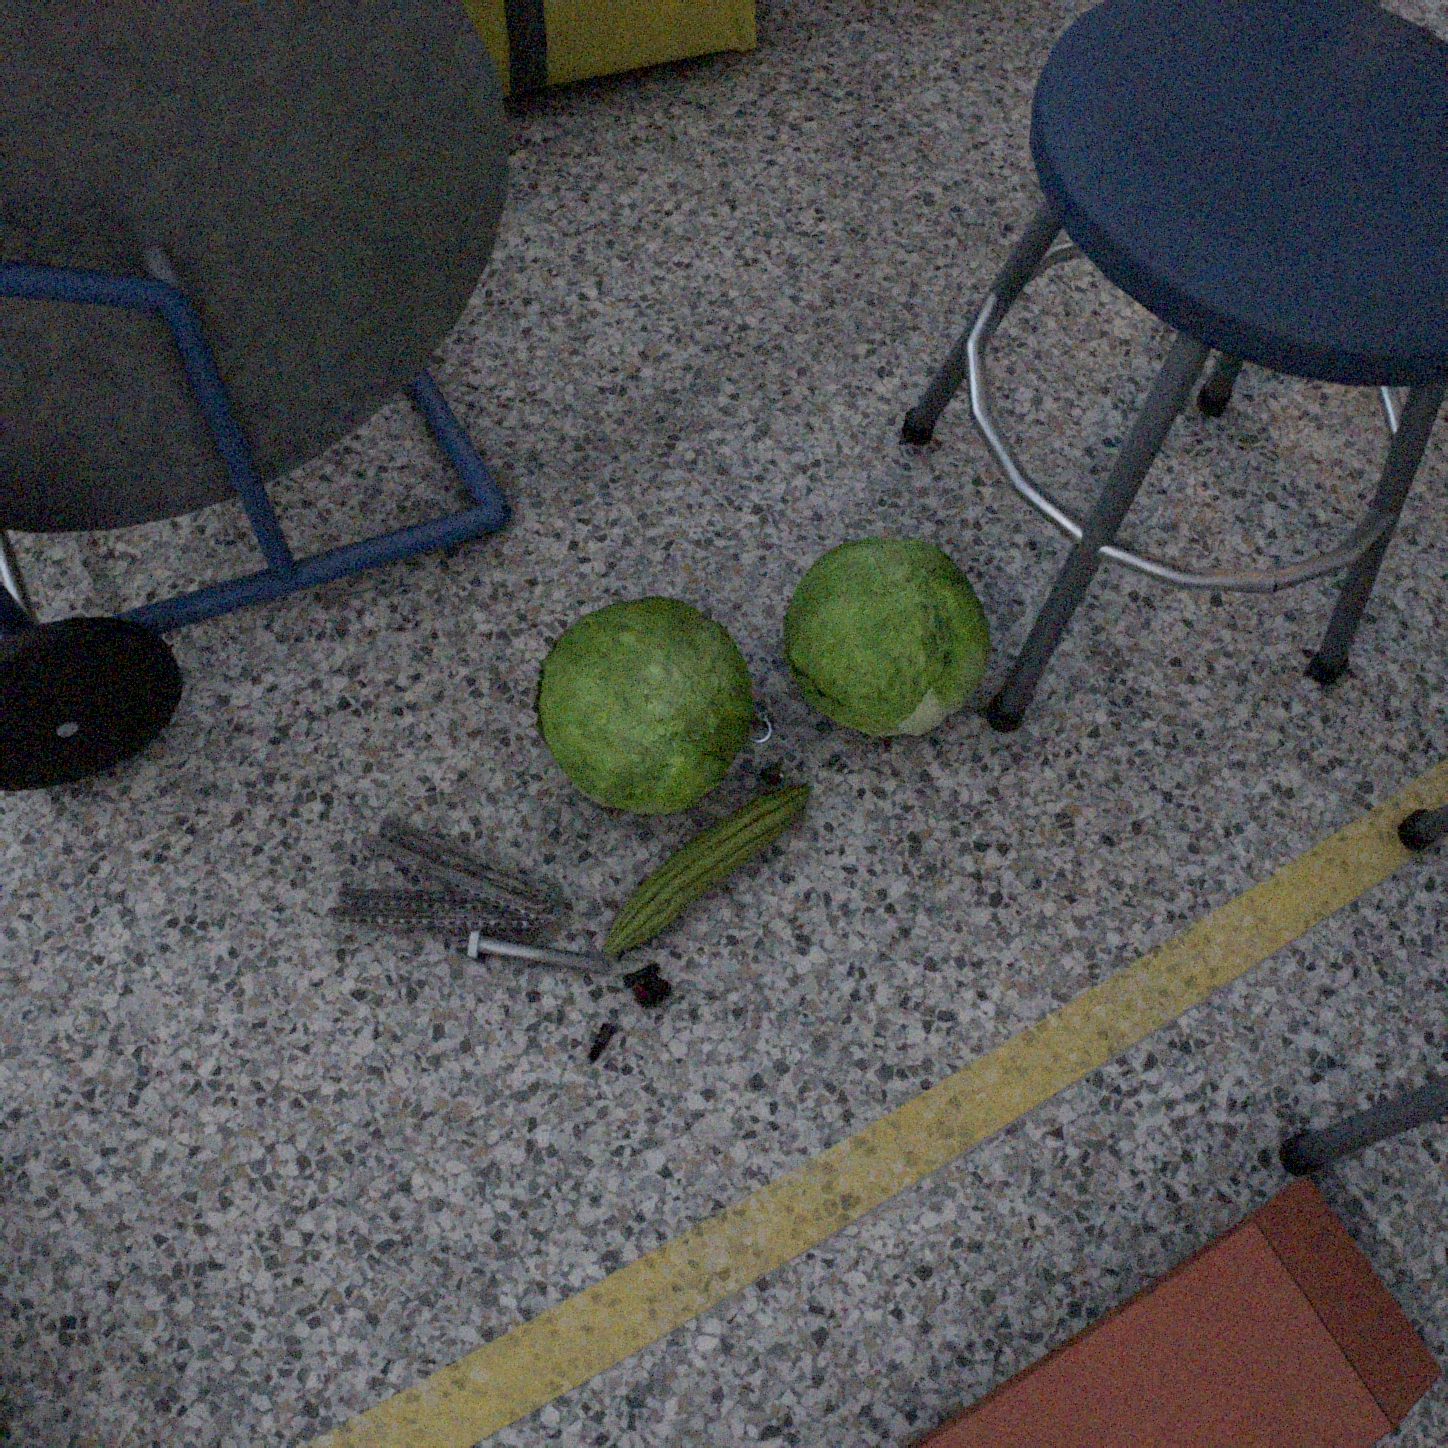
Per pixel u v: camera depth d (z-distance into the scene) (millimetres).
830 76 1451
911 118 1424
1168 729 1096
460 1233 898
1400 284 718
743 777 1062
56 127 707
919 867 1033
